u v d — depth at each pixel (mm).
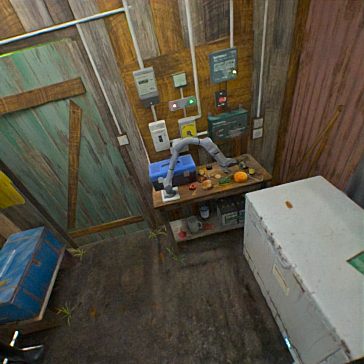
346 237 1051
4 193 1793
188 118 1590
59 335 1769
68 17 1173
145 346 1578
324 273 943
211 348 1487
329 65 1255
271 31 1352
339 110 1218
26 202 1951
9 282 1534
